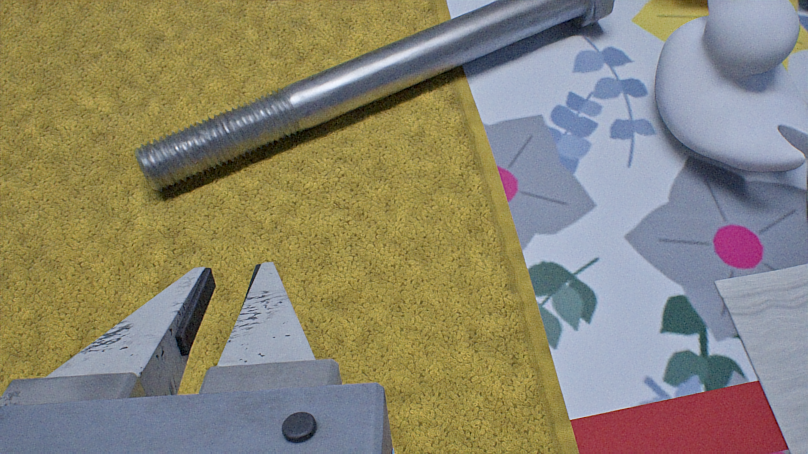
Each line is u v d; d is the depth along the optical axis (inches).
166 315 6.96
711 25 11.55
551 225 12.43
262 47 13.99
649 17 14.65
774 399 10.99
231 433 4.73
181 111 13.27
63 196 12.43
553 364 11.13
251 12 14.40
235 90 13.51
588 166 12.99
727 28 11.21
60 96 13.41
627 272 12.03
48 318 11.40
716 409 10.98
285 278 11.75
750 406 11.01
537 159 13.05
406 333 11.34
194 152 11.94
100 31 14.14
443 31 12.94
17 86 13.51
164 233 12.11
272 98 12.24
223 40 14.06
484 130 13.13
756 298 11.74
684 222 12.48
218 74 13.68
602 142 13.23
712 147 12.01
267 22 14.29
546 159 13.05
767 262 12.14
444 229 12.19
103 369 6.15
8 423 5.00
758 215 12.55
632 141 13.24
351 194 12.49
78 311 11.46
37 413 5.06
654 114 13.53
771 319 11.57
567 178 12.87
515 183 12.81
